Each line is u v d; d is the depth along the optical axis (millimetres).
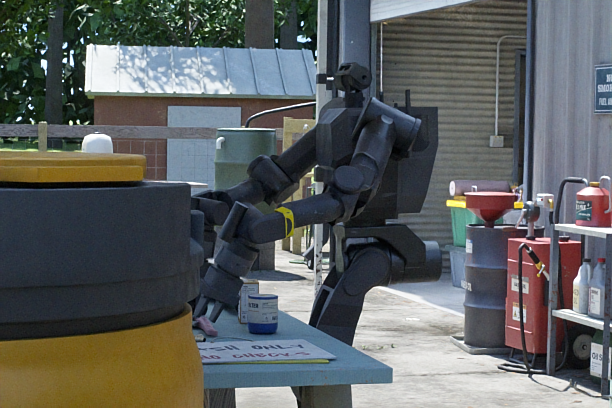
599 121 8354
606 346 7178
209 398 4671
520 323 7779
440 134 13450
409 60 13337
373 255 3927
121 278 2293
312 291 11767
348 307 3931
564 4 8795
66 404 2228
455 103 13466
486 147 13575
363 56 13033
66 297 2227
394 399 7098
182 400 2456
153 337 2399
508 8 13569
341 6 13204
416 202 3948
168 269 2397
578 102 8614
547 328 8056
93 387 2267
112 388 2293
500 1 13540
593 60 8372
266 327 3655
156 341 2408
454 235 12269
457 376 7795
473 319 8731
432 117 3936
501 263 8616
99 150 12791
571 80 8665
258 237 3434
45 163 2222
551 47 8945
